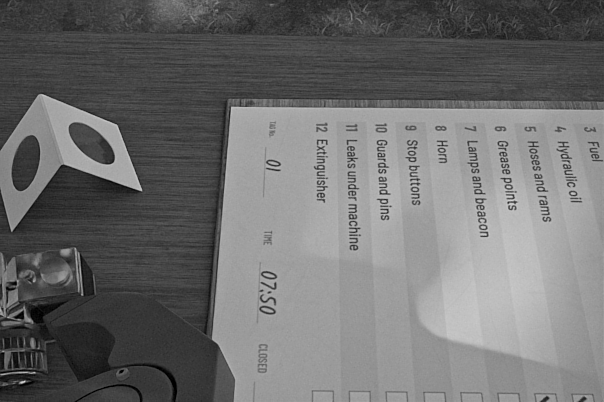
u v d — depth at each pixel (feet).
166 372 0.745
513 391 1.241
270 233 1.411
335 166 1.496
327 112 1.572
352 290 1.345
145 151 1.544
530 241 1.398
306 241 1.401
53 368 1.288
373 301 1.332
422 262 1.375
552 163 1.497
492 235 1.406
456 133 1.540
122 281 1.379
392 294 1.340
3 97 1.626
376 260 1.378
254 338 1.295
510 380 1.252
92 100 1.620
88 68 1.672
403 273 1.363
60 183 1.501
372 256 1.383
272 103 1.595
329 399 1.235
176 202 1.474
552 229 1.412
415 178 1.478
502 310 1.322
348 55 1.690
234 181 1.477
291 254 1.386
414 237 1.404
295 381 1.253
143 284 1.376
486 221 1.423
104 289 1.371
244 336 1.297
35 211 1.465
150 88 1.639
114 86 1.642
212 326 1.314
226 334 1.299
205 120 1.588
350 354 1.278
